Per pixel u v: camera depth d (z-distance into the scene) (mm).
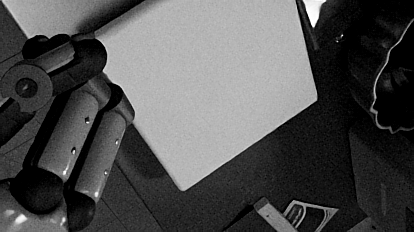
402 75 830
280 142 797
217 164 692
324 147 870
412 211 821
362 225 2256
